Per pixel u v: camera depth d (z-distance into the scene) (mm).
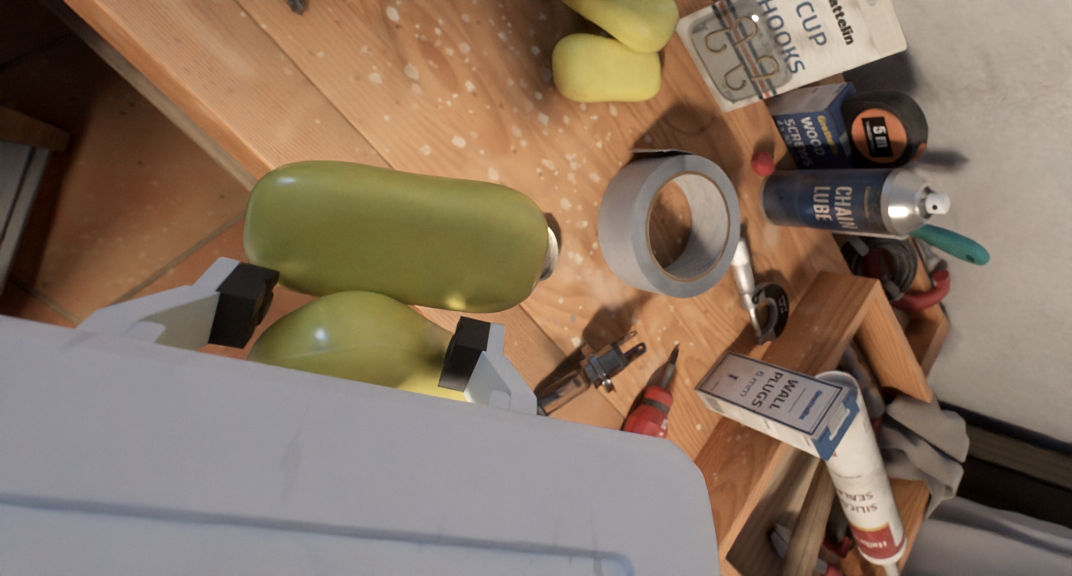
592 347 446
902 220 466
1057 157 602
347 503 115
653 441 170
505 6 390
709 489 490
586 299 441
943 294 792
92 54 853
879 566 643
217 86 292
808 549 509
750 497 467
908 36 606
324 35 322
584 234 437
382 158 345
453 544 120
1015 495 934
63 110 836
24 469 96
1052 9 509
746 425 523
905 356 632
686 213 504
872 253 748
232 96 296
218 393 121
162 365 121
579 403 441
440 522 120
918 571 819
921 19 585
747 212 556
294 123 314
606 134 447
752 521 567
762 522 577
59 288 841
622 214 420
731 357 531
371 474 122
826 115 542
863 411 490
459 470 132
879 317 609
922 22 586
